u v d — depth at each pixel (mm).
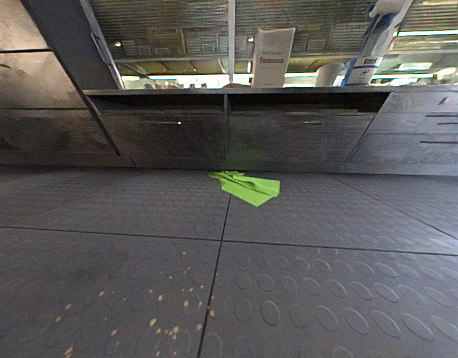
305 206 356
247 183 507
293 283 173
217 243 234
